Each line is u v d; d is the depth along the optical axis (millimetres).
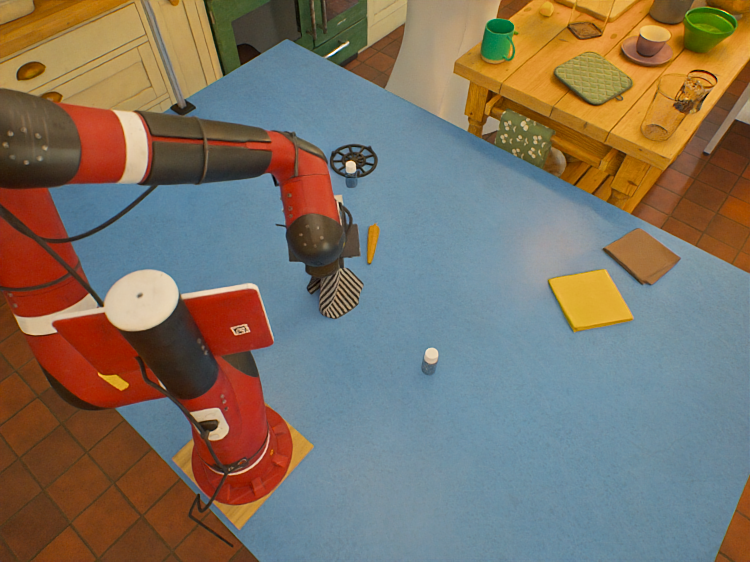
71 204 1523
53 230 746
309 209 818
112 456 1827
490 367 1230
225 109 1776
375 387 1200
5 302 2189
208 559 1646
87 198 1537
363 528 1031
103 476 1789
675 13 1732
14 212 705
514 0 3605
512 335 1279
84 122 585
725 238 2398
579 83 1548
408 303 1332
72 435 1869
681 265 1404
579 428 1148
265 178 1588
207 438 831
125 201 1531
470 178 1591
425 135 1704
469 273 1386
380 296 1344
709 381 1213
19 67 1780
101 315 654
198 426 805
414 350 1255
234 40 2350
